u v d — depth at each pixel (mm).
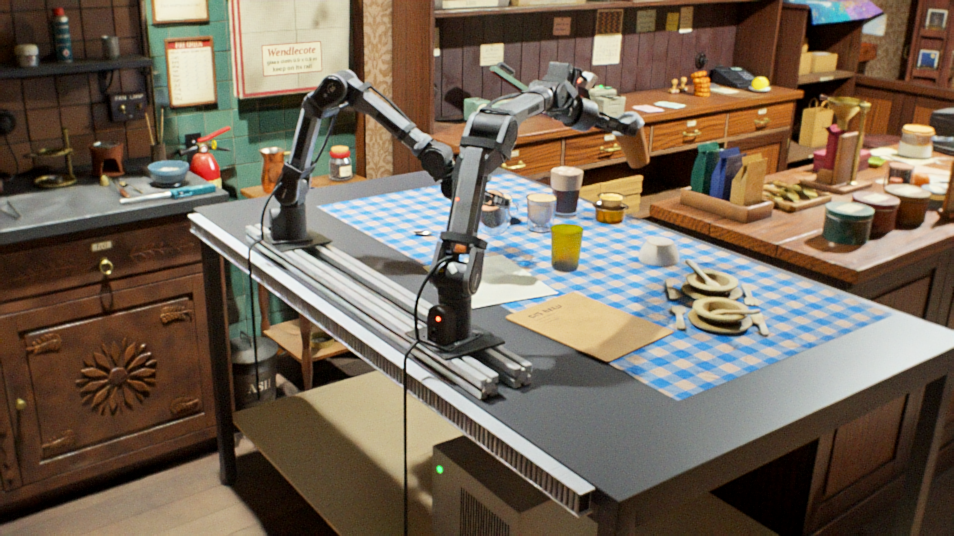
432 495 2340
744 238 2518
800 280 2228
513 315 1984
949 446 3070
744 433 1560
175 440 2999
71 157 3042
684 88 4652
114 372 2798
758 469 2667
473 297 2082
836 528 2692
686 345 1874
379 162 3831
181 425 2997
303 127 2160
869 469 2776
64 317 2657
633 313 2019
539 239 2463
